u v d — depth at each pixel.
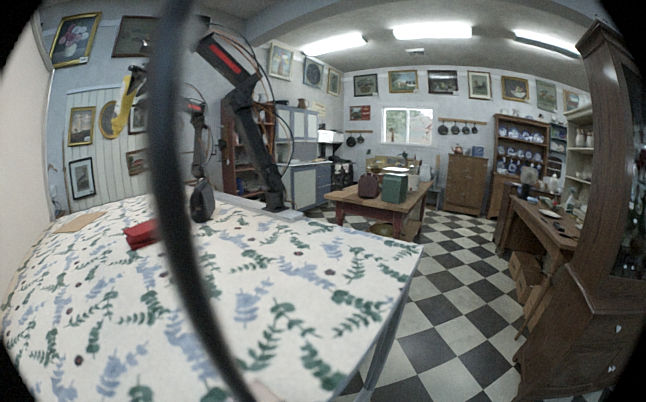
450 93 3.447
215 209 0.767
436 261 2.038
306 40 2.973
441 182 4.076
